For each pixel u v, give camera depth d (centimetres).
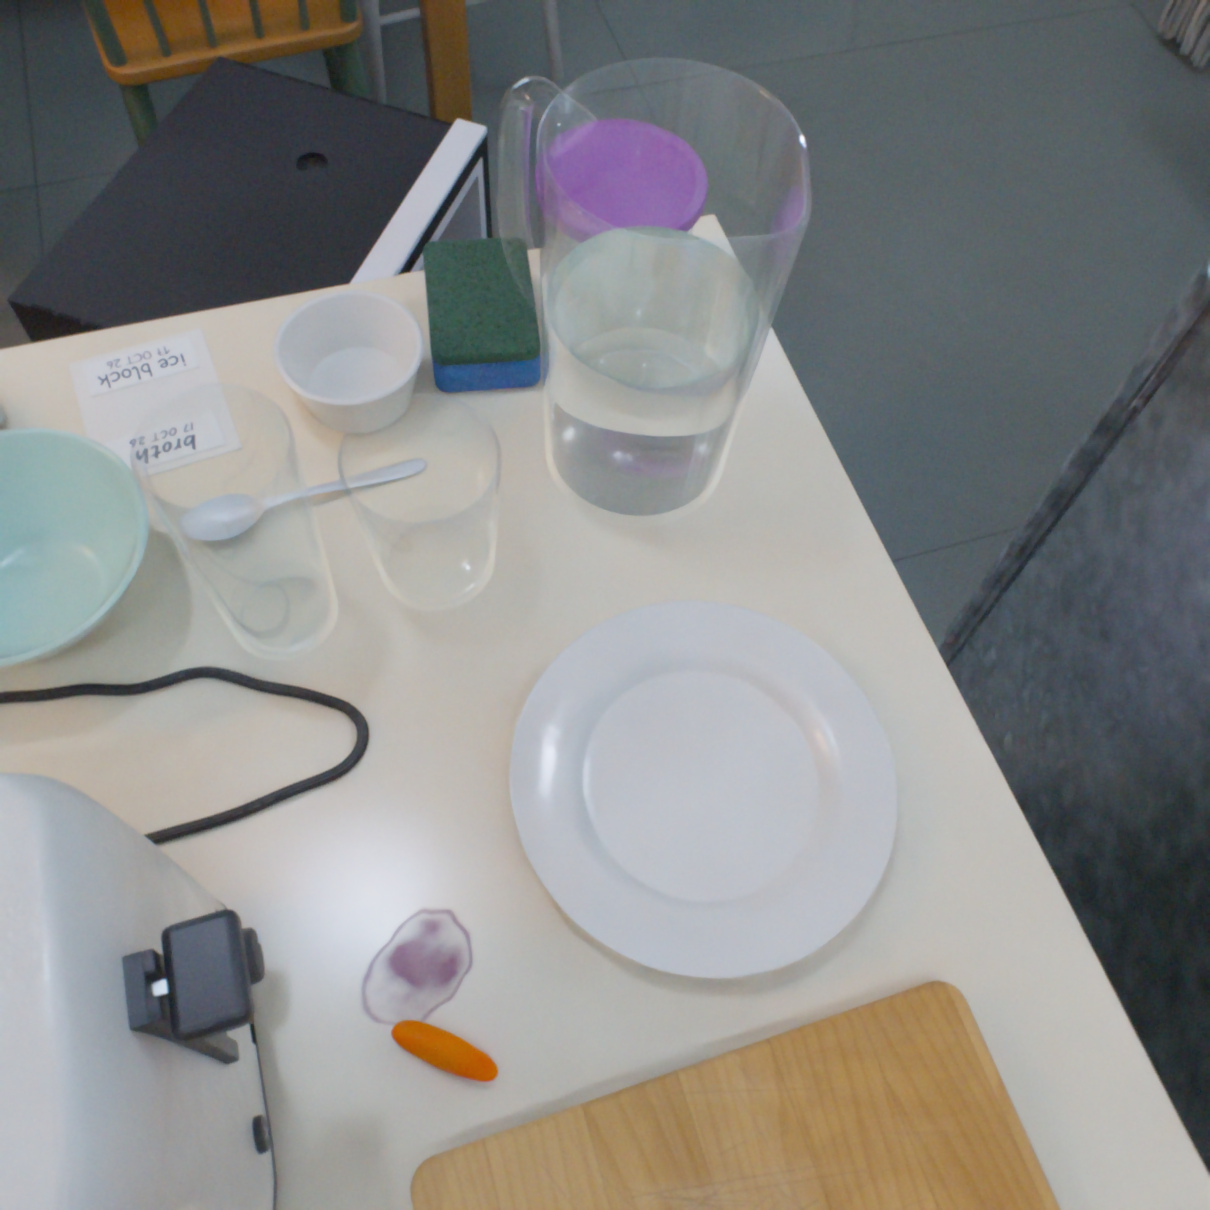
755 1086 45.1
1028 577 108.3
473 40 229.2
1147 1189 45.9
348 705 54.3
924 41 236.5
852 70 230.3
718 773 53.3
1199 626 78.7
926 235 206.8
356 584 58.4
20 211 198.6
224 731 53.9
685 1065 47.4
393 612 57.7
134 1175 29.8
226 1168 36.9
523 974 48.9
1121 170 218.7
